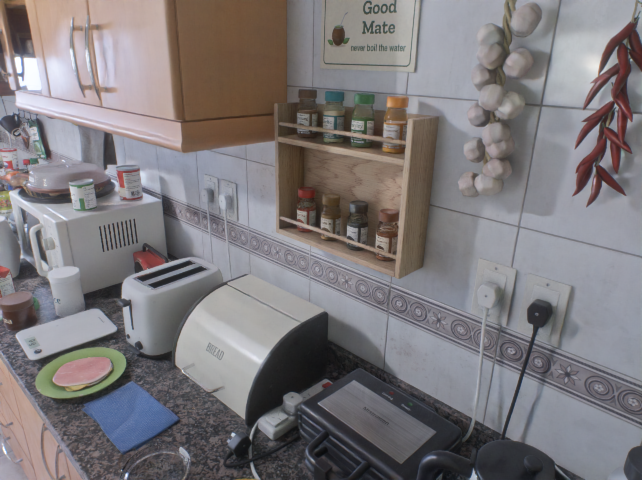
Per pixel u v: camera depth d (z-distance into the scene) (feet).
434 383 3.356
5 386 4.993
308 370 3.657
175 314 3.968
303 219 3.588
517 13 2.207
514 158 2.572
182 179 5.097
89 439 3.157
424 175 2.866
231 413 3.416
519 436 2.979
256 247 4.454
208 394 3.603
